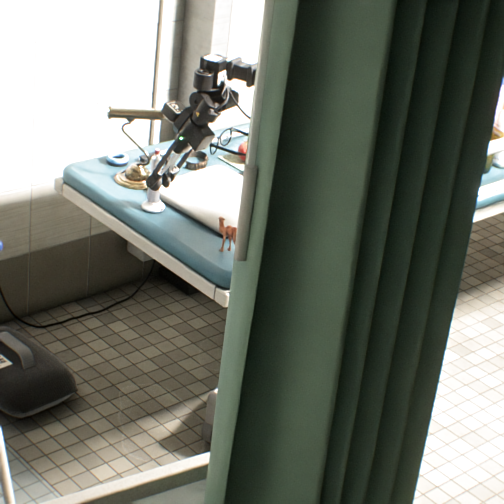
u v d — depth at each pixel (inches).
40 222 136.72
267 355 61.77
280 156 57.36
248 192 56.95
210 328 143.00
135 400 128.95
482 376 140.29
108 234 144.25
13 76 126.30
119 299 146.49
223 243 112.87
